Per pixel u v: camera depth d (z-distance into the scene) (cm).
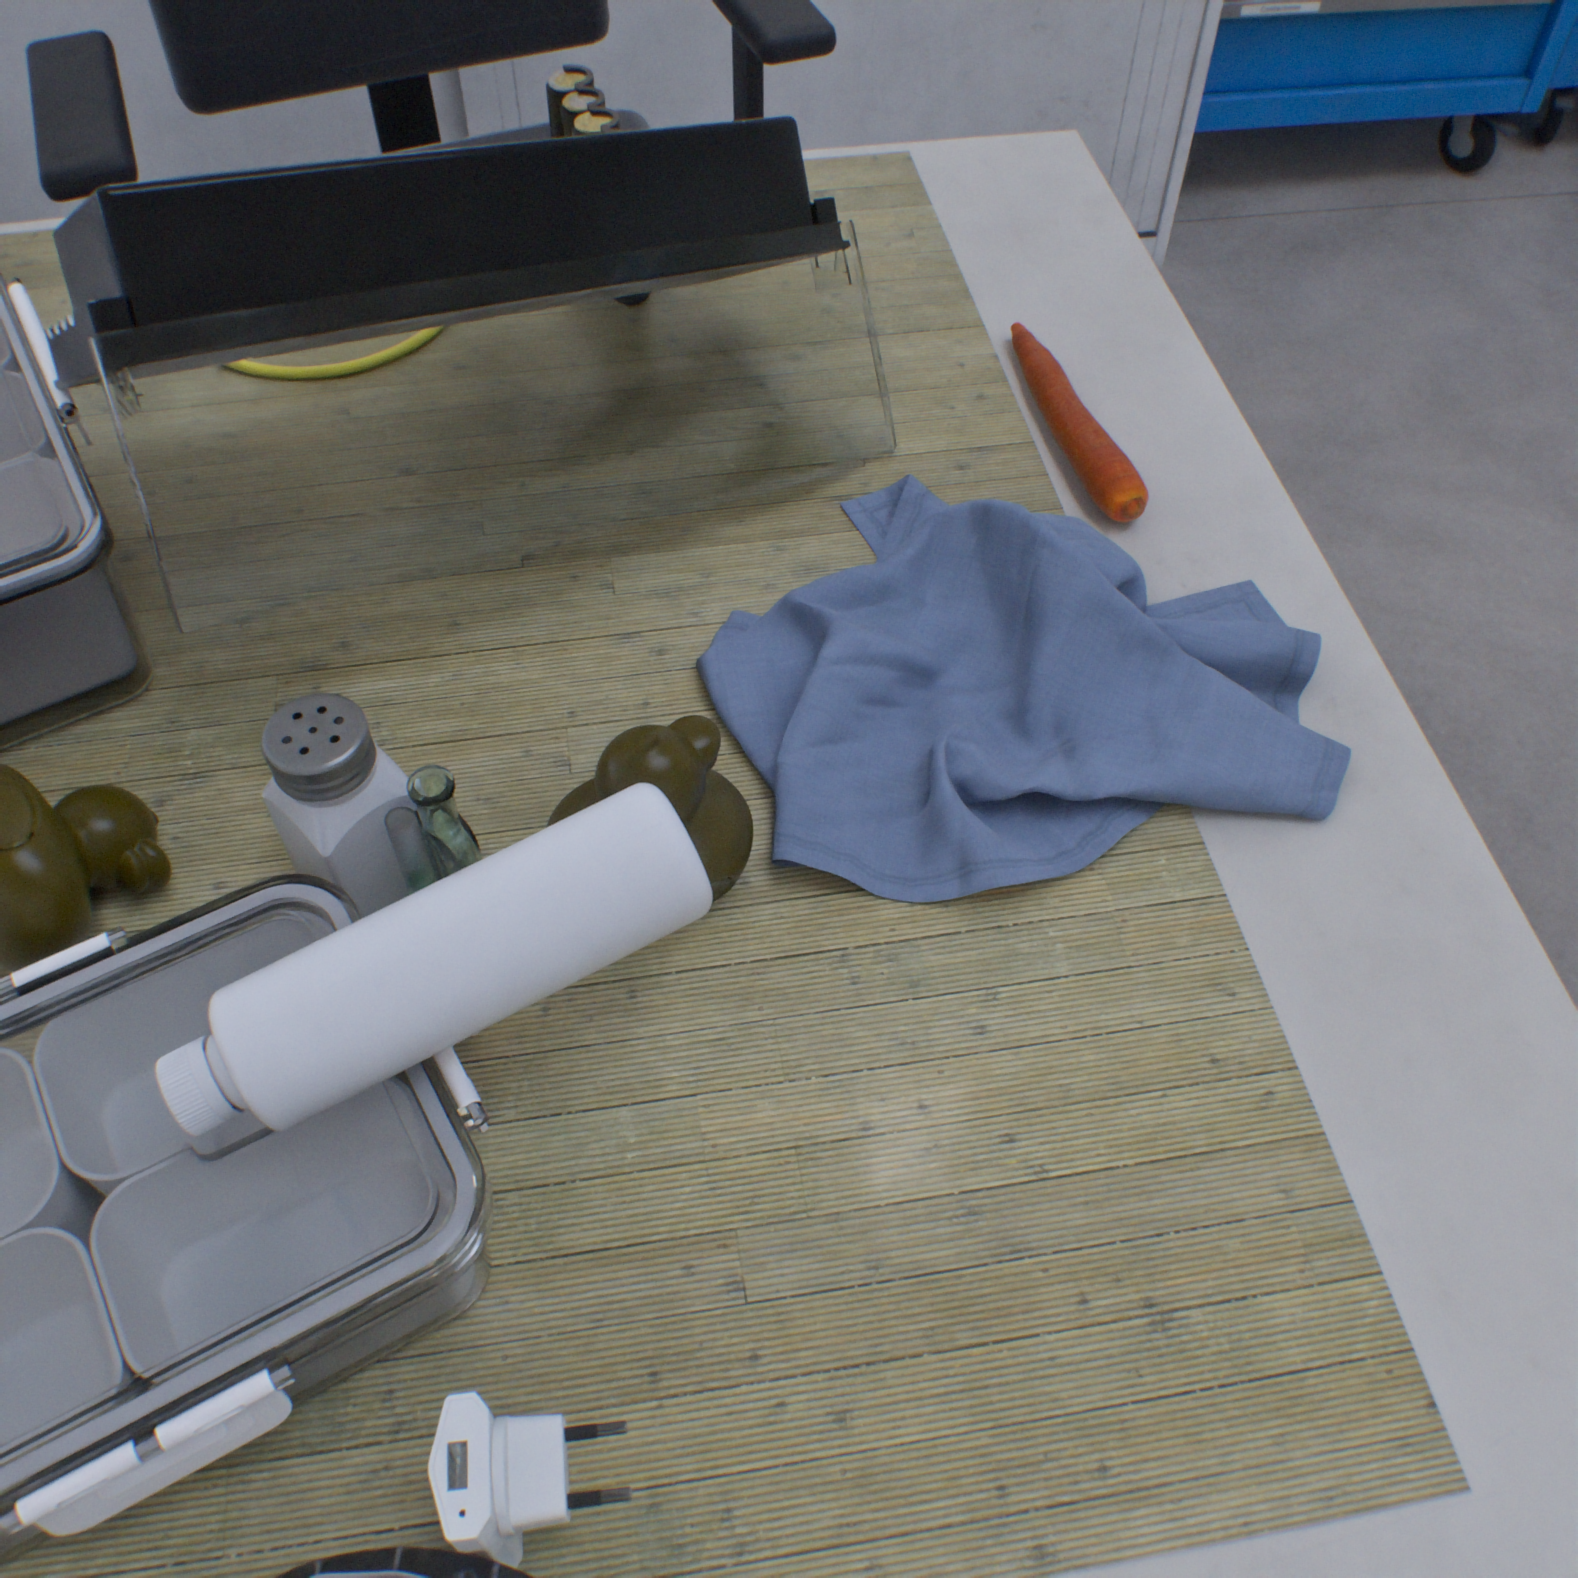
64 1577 44.9
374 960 44.7
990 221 93.1
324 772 53.0
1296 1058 56.4
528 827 63.1
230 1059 43.6
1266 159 236.8
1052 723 65.3
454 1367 49.1
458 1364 49.1
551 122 88.7
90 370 58.5
